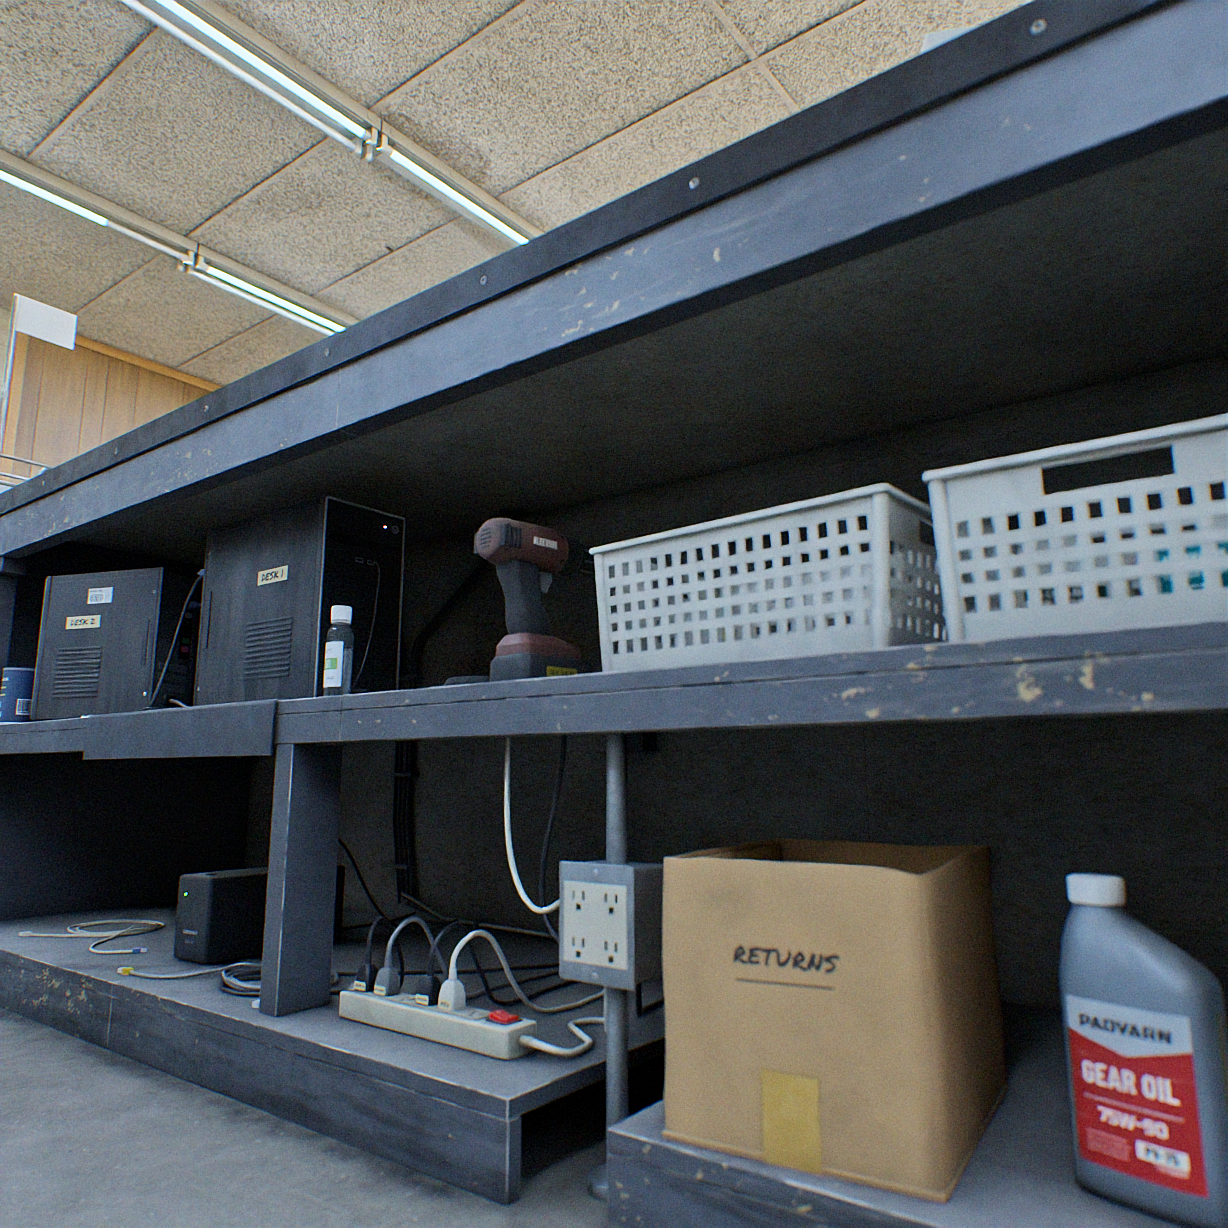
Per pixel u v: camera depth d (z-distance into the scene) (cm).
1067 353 119.8
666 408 137.7
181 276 413.2
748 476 162.7
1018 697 67.7
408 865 199.0
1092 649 65.1
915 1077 68.4
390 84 298.6
